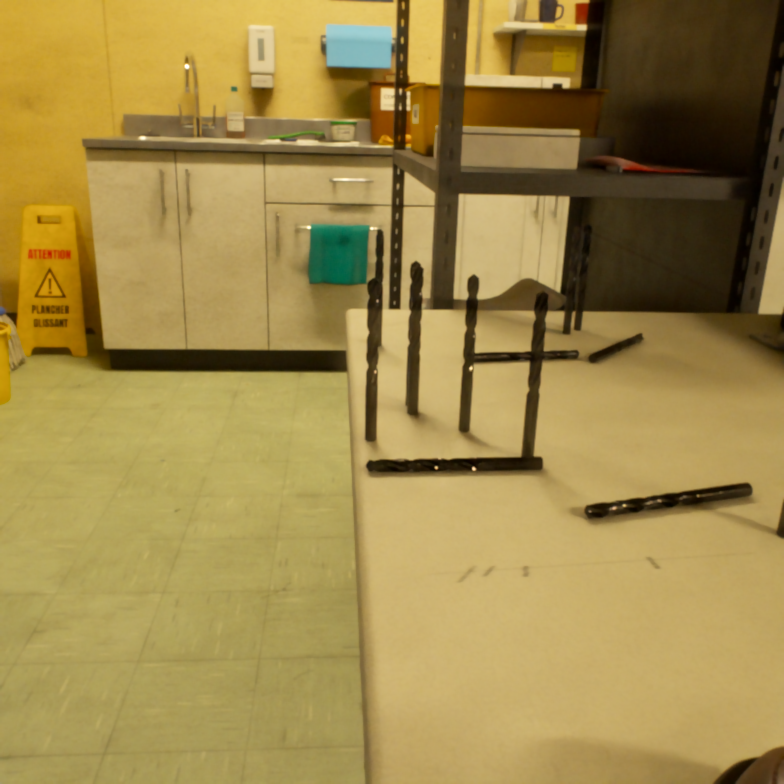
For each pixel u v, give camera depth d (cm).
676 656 38.0
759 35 117.4
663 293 151.4
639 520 51.2
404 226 299.2
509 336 95.0
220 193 290.5
